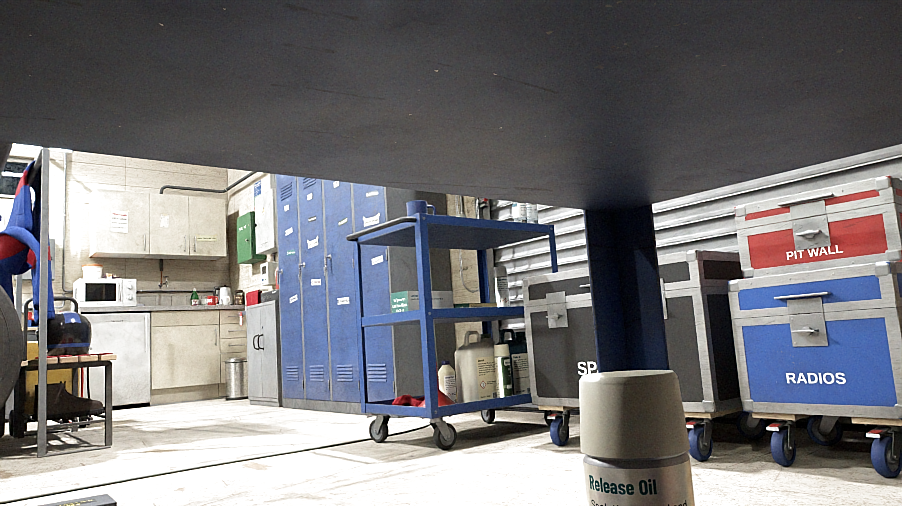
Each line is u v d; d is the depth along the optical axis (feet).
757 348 5.869
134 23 0.539
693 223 9.008
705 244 8.884
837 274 5.331
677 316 6.333
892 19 0.626
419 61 0.650
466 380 8.587
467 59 0.653
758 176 1.273
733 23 0.613
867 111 0.908
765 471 5.605
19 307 13.012
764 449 6.561
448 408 7.741
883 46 0.689
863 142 1.071
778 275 5.726
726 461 6.119
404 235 8.654
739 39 0.649
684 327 6.271
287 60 0.628
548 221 11.145
